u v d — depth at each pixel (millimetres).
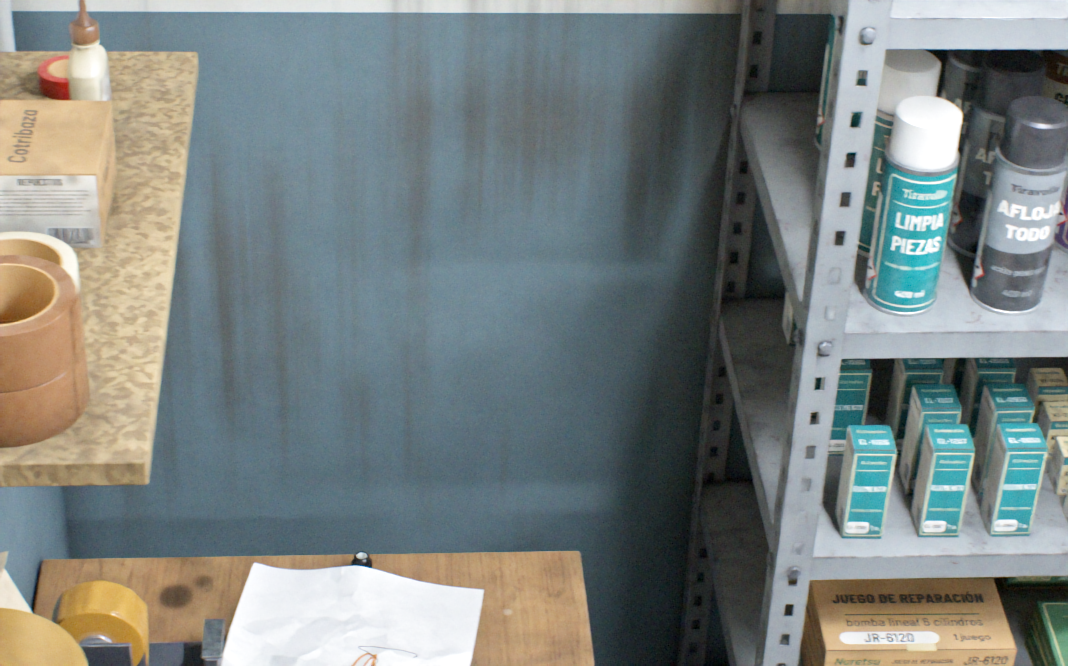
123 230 1807
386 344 2544
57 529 2582
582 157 2420
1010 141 1957
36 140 1784
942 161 1947
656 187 2448
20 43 2294
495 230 2466
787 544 2145
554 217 2461
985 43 1848
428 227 2457
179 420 2585
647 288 2525
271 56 2323
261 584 2407
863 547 2177
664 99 2386
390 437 2621
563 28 2328
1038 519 2223
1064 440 2251
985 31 1842
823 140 1922
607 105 2385
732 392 2431
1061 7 1855
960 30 1840
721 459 2668
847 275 1969
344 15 2302
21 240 1746
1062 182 1974
